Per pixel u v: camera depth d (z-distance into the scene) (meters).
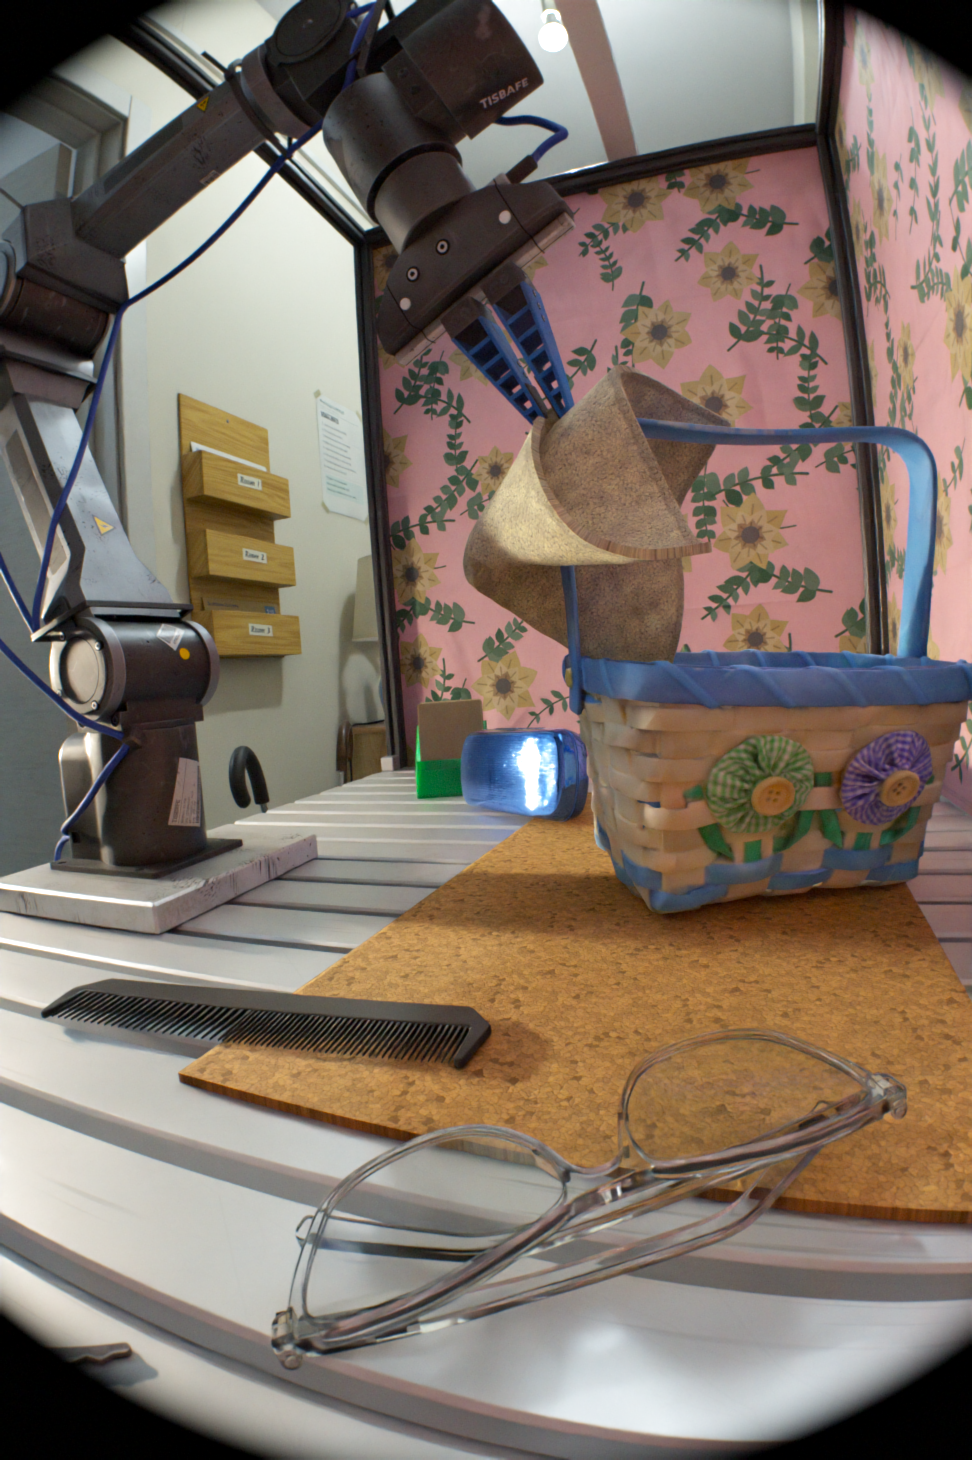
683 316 0.748
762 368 0.726
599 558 0.259
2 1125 0.178
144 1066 0.215
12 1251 0.141
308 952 0.309
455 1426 0.101
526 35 1.597
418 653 0.888
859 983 0.234
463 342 0.335
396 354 0.347
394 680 0.882
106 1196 0.152
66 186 1.098
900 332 0.540
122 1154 0.169
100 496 0.436
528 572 0.341
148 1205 0.150
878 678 0.265
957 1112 0.158
